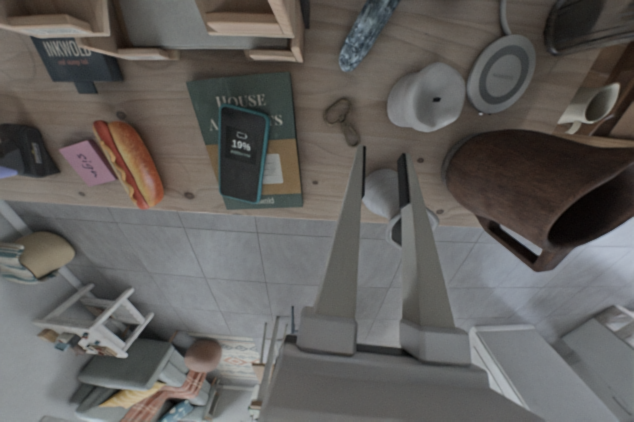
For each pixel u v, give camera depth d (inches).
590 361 79.12
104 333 56.92
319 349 2.15
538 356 68.95
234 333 84.57
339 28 8.21
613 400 83.51
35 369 53.33
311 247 54.05
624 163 4.48
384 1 6.65
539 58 8.48
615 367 70.86
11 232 48.66
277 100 9.34
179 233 52.08
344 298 2.49
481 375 2.09
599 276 62.71
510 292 66.89
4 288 47.30
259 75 8.74
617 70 15.93
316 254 55.52
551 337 90.86
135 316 68.53
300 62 8.69
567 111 15.54
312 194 12.89
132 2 7.17
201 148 11.24
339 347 2.17
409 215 3.26
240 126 9.62
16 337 49.44
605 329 75.65
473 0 7.49
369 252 54.97
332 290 2.53
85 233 52.92
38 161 10.66
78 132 10.62
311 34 8.34
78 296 61.94
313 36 8.38
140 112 10.09
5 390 46.54
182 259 57.89
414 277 2.77
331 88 9.55
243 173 11.01
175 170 12.00
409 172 3.55
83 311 67.98
